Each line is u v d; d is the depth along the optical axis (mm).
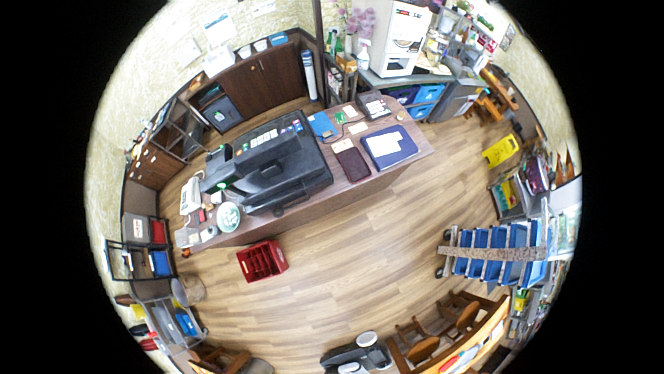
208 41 695
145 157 915
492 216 1322
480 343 341
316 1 499
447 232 1247
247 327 1089
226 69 957
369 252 1323
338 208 1350
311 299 1213
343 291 1230
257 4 581
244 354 864
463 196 1418
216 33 665
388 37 541
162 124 848
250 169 487
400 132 753
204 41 661
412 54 671
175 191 1552
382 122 808
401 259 1289
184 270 1244
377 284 1235
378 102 777
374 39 641
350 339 1066
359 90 1192
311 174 588
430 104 1293
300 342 1059
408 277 1234
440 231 1335
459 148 1586
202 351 665
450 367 299
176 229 1398
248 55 977
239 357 774
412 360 609
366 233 1370
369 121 810
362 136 784
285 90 1588
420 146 763
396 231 1363
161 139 1091
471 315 674
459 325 665
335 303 1198
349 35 741
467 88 1035
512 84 1184
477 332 411
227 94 1231
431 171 1510
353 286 1241
